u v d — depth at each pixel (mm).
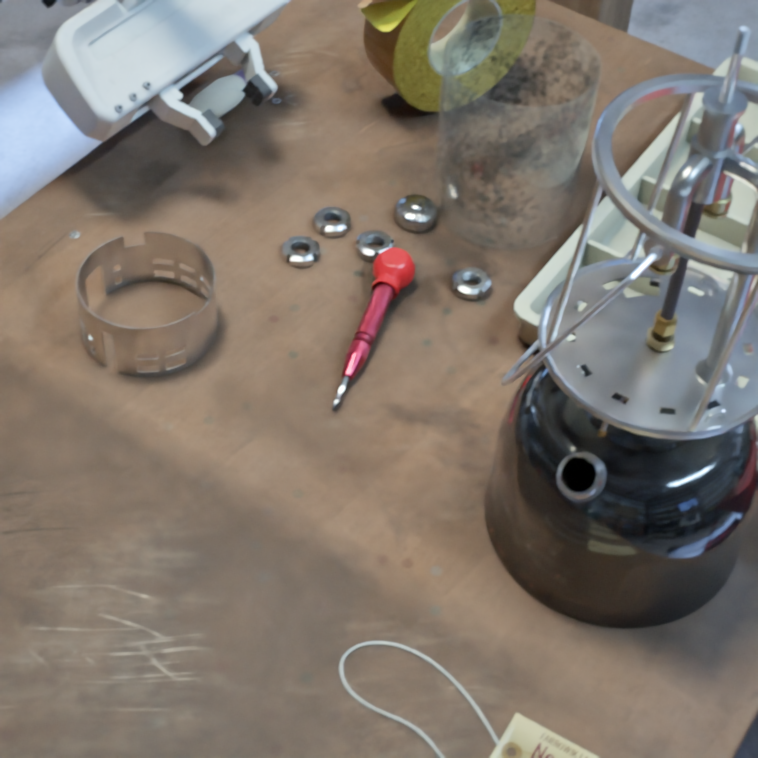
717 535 787
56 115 2407
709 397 704
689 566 794
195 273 1013
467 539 868
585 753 773
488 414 936
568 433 786
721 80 711
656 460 776
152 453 901
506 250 1044
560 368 753
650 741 781
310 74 1178
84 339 959
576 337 769
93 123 984
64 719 773
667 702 798
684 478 770
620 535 774
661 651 820
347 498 884
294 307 994
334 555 855
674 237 634
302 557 852
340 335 978
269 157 1103
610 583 801
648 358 761
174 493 881
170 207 1059
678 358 762
